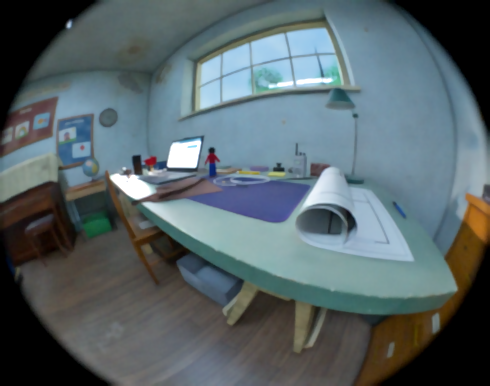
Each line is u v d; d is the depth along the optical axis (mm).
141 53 960
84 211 1226
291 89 698
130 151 1791
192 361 246
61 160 820
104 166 1467
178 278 841
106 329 224
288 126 821
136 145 1855
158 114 1653
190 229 232
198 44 962
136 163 839
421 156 377
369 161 603
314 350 285
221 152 1174
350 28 281
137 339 274
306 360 234
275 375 175
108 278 640
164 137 1658
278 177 649
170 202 360
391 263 103
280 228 232
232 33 779
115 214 1677
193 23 686
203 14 560
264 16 523
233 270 177
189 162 770
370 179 622
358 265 123
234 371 213
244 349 355
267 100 837
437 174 310
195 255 911
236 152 1091
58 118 592
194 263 906
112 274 698
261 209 304
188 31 817
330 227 218
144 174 932
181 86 1258
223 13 587
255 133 960
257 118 917
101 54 531
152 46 904
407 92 303
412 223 165
